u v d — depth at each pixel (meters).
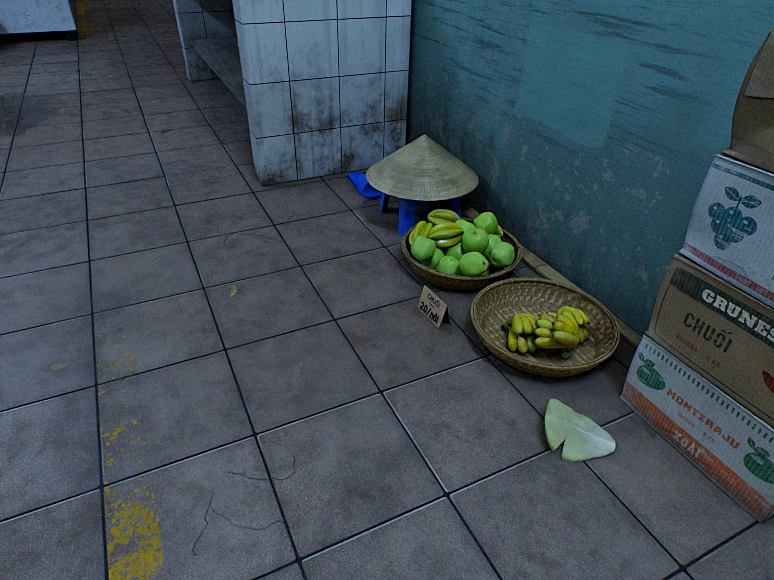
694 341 1.017
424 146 1.766
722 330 0.961
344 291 1.570
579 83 1.411
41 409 1.175
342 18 1.943
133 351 1.335
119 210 1.958
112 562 0.903
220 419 1.163
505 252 1.551
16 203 1.984
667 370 1.094
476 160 1.925
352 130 2.201
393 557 0.921
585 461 1.095
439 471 1.067
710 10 1.065
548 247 1.683
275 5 1.822
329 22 1.930
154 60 3.918
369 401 1.216
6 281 1.571
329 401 1.213
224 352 1.340
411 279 1.630
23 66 3.681
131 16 5.498
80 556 0.910
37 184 2.123
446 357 1.345
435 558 0.922
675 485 1.053
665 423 1.132
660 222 1.288
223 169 2.291
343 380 1.269
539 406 1.216
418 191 1.717
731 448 1.006
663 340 1.085
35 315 1.444
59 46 4.236
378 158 2.327
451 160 1.797
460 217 1.813
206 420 1.160
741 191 0.872
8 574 0.883
